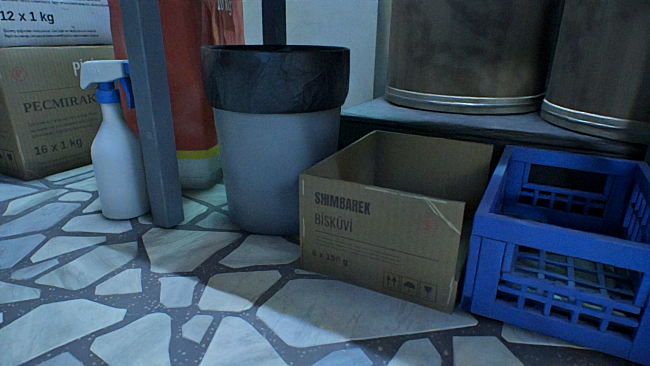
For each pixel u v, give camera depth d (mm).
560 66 736
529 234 377
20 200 716
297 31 1245
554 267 531
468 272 418
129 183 632
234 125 547
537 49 816
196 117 715
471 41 794
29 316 430
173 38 668
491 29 780
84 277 498
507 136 695
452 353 388
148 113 560
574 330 386
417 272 442
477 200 635
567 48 714
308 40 1237
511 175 645
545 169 683
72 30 828
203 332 410
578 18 683
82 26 843
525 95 843
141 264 529
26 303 452
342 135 846
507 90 824
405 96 904
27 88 769
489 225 393
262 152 548
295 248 569
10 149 789
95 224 632
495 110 831
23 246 567
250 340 401
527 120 794
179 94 700
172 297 463
